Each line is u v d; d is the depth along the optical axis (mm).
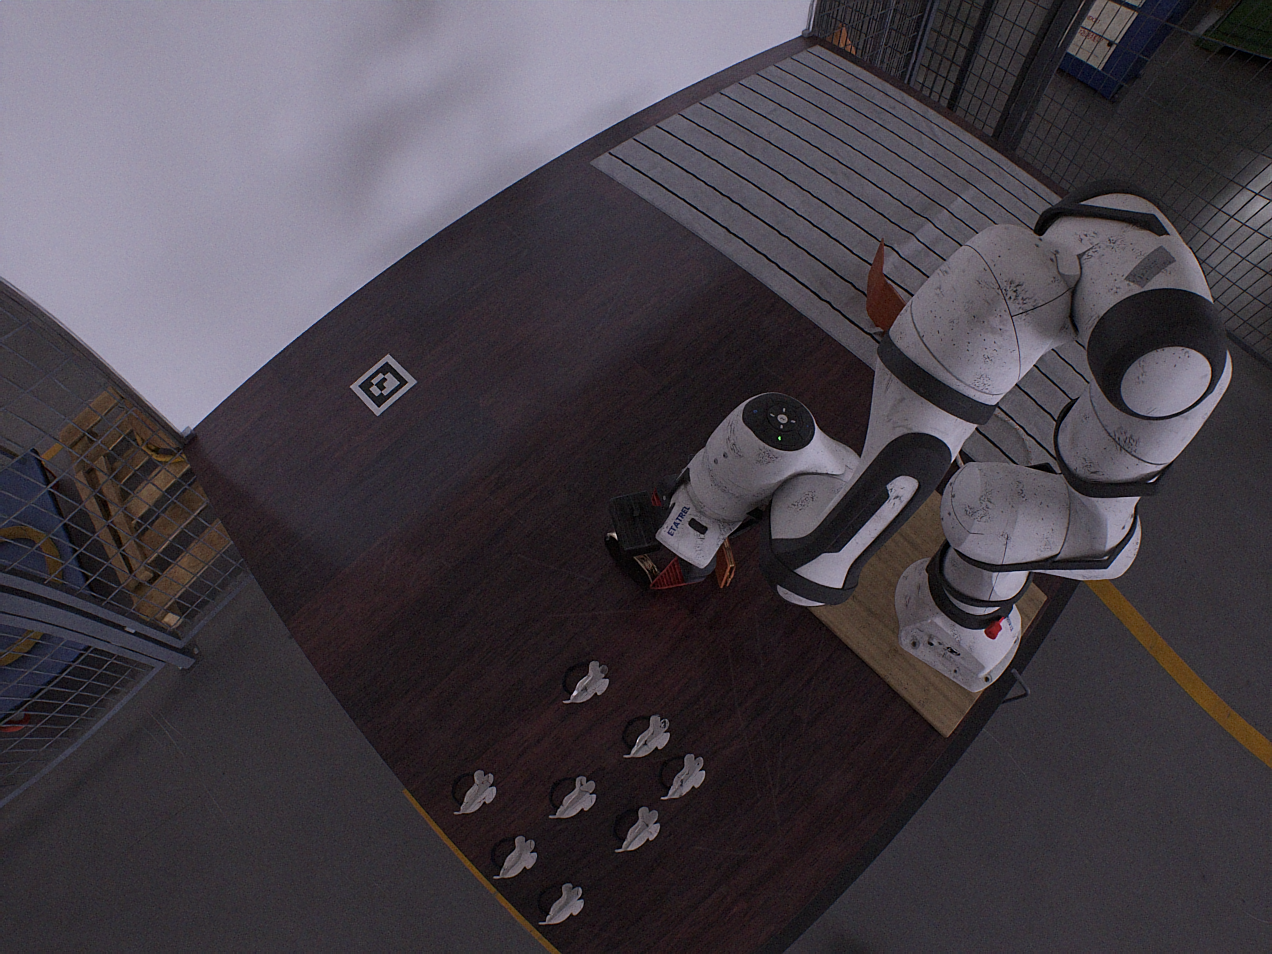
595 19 1137
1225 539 1972
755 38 1508
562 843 870
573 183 1345
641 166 1364
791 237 1283
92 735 1715
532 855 858
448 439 1111
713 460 697
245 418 1133
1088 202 429
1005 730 1756
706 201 1321
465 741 925
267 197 932
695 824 881
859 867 851
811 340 1186
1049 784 1682
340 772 1721
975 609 821
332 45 815
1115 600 1898
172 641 1691
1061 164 2745
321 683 1820
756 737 928
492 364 1167
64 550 1767
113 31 619
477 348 1181
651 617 997
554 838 872
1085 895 1539
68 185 679
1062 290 418
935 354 487
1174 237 378
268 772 1708
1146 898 1526
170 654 1702
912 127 1451
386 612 997
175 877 1560
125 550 1853
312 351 1187
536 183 1348
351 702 942
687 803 893
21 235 677
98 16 606
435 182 1191
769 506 728
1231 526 1992
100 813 1622
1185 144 2889
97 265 769
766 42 1550
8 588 1138
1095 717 1752
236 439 1116
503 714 941
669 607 1003
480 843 867
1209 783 1646
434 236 1292
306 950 1503
